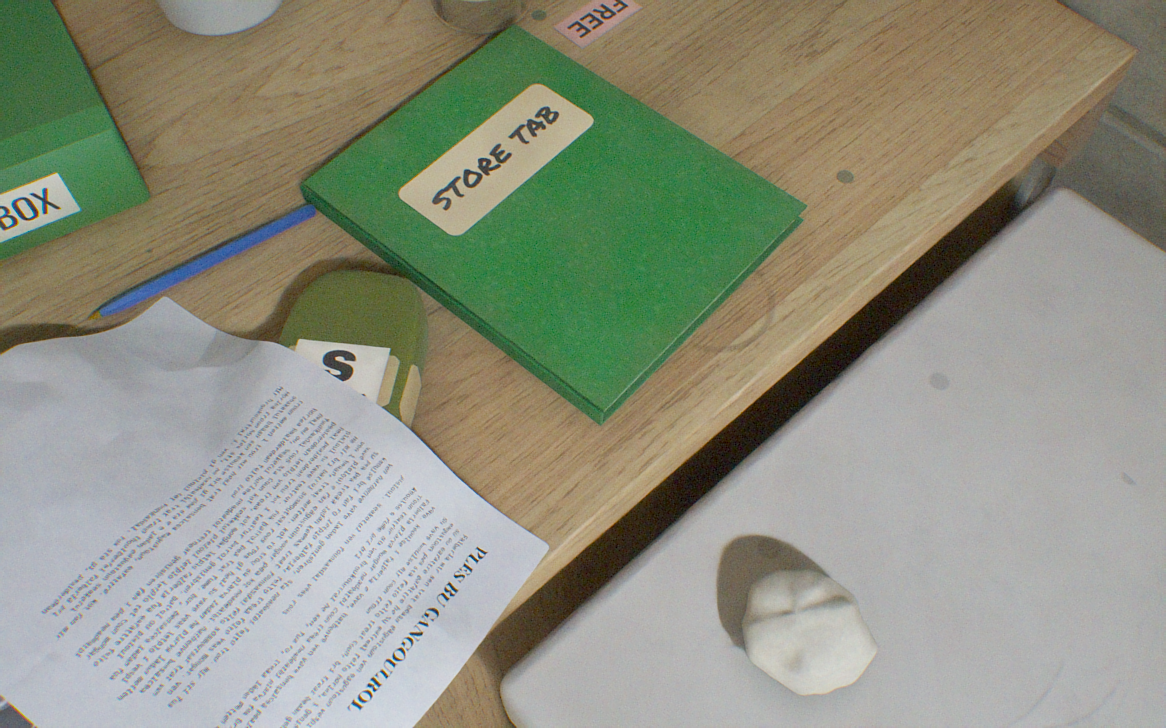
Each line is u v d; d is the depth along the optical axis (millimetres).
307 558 523
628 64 742
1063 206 744
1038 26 765
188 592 501
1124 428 654
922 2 777
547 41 753
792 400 831
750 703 567
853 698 569
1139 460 643
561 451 587
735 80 735
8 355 562
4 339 622
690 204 657
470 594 543
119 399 566
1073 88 733
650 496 726
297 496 528
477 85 708
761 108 721
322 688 509
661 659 579
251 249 657
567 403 603
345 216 652
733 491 630
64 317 630
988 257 721
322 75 734
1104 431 653
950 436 650
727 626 588
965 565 608
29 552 507
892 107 723
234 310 633
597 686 571
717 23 764
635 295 622
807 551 611
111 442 543
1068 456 644
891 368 675
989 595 599
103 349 599
